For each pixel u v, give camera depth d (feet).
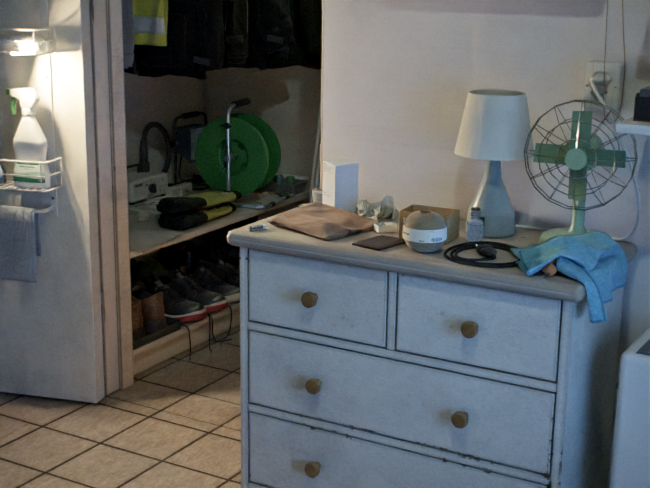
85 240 10.162
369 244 7.618
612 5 7.624
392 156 8.709
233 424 10.197
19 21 9.808
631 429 7.143
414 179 8.657
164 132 13.488
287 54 12.917
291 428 8.215
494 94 8.005
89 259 10.199
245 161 12.822
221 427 10.129
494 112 7.628
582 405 7.433
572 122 7.323
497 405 7.327
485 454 7.450
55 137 9.990
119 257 10.624
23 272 10.123
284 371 8.135
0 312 10.583
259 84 14.130
